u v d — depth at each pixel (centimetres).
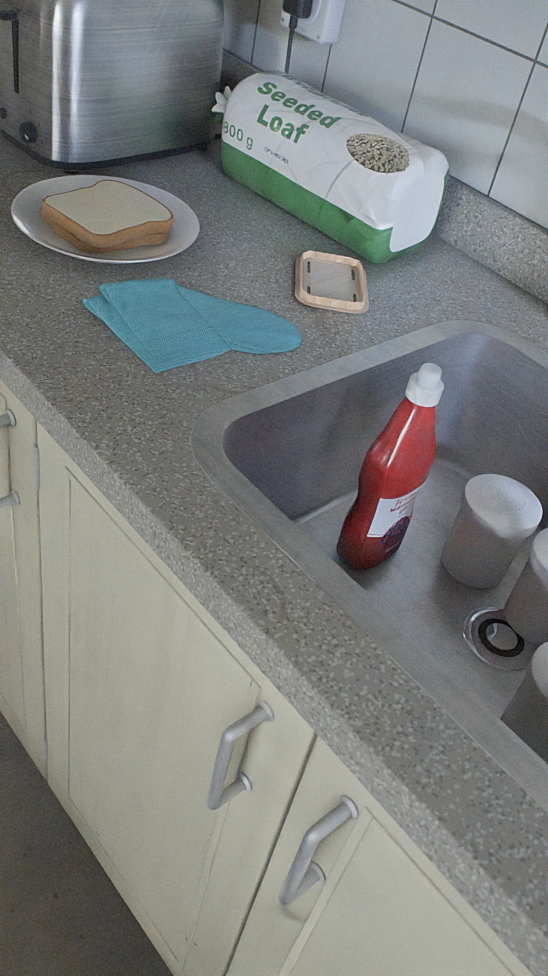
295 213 99.7
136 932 122.7
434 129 100.4
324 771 59.3
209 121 108.7
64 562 85.3
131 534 70.4
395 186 88.3
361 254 95.1
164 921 102.6
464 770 49.2
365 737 49.7
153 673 77.4
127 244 86.7
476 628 79.7
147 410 69.0
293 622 55.2
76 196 88.3
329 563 59.5
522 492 80.8
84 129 96.1
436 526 89.4
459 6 92.5
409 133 103.4
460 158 99.1
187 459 65.3
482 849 45.7
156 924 105.8
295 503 84.6
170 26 96.0
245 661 62.7
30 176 97.2
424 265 97.8
